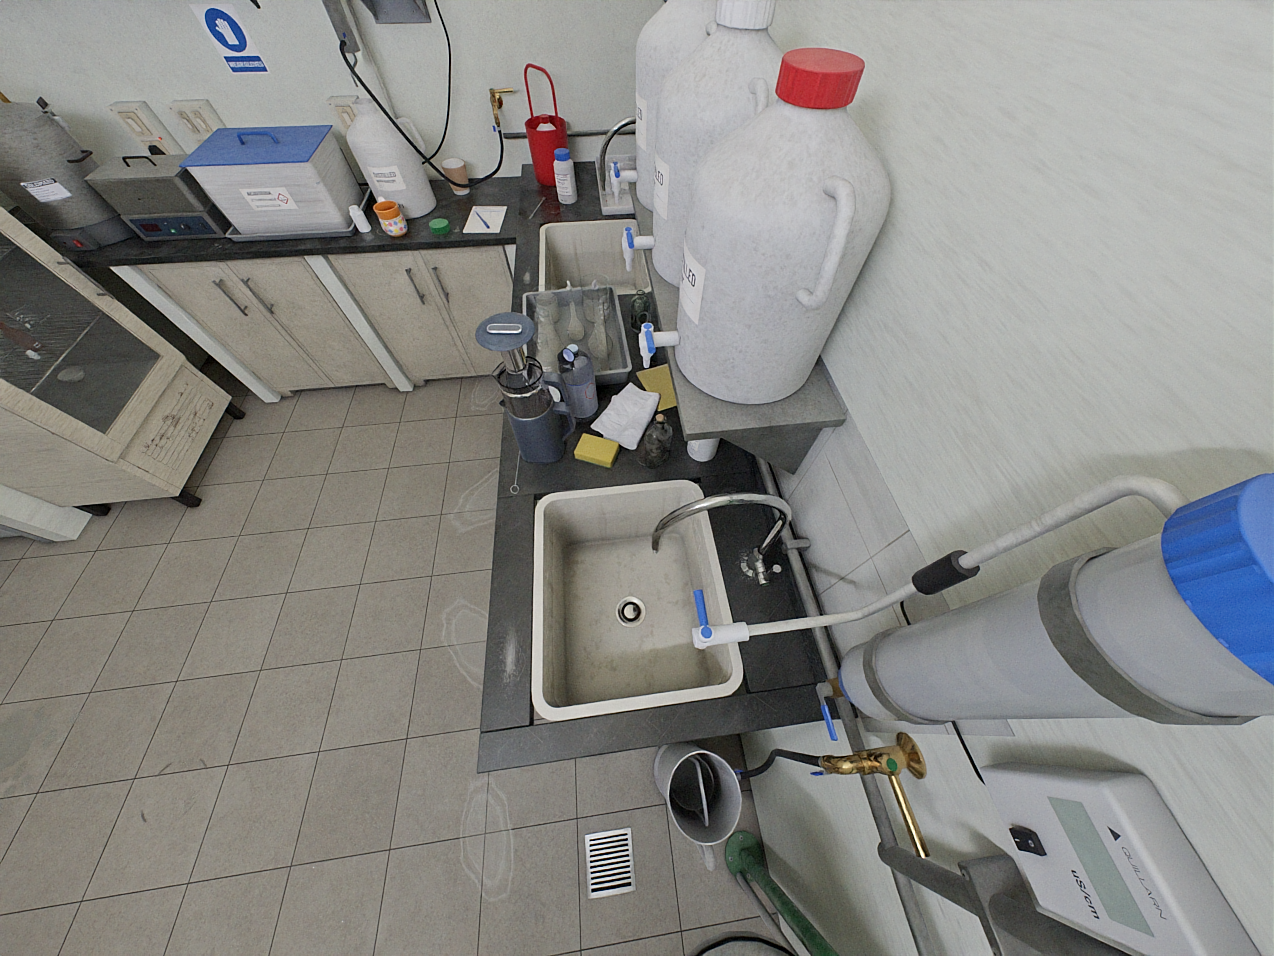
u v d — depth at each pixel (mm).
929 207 437
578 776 1419
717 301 509
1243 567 160
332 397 2326
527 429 914
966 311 406
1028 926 354
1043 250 331
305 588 1751
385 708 1520
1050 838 334
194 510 1940
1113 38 276
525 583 873
